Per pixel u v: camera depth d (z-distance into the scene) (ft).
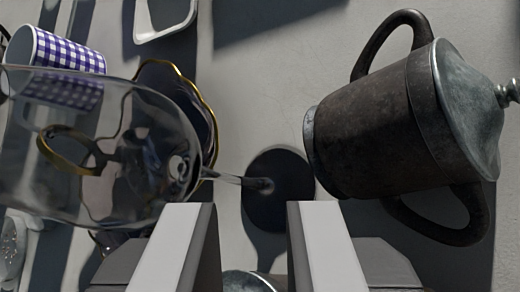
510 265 0.794
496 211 0.824
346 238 0.165
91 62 1.781
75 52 1.739
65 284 1.733
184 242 0.171
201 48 1.466
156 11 1.644
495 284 0.803
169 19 1.603
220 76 1.381
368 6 1.084
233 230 1.229
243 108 1.292
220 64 1.391
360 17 1.093
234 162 1.275
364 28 1.080
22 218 2.081
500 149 0.839
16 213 2.132
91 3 2.036
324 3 1.172
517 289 0.781
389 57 1.022
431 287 0.872
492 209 0.829
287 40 1.231
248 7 1.357
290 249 0.173
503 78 0.859
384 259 0.173
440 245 0.876
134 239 0.202
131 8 1.800
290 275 0.182
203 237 0.173
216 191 1.299
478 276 0.823
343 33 1.116
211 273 0.189
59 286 1.759
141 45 1.583
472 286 0.826
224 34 1.405
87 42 1.990
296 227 0.175
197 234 0.176
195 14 1.418
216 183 1.305
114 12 1.883
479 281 0.821
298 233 0.171
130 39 1.761
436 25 0.965
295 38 1.214
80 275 1.677
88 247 1.678
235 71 1.342
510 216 0.808
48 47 1.648
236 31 1.372
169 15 1.608
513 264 0.791
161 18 1.633
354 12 1.107
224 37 1.403
